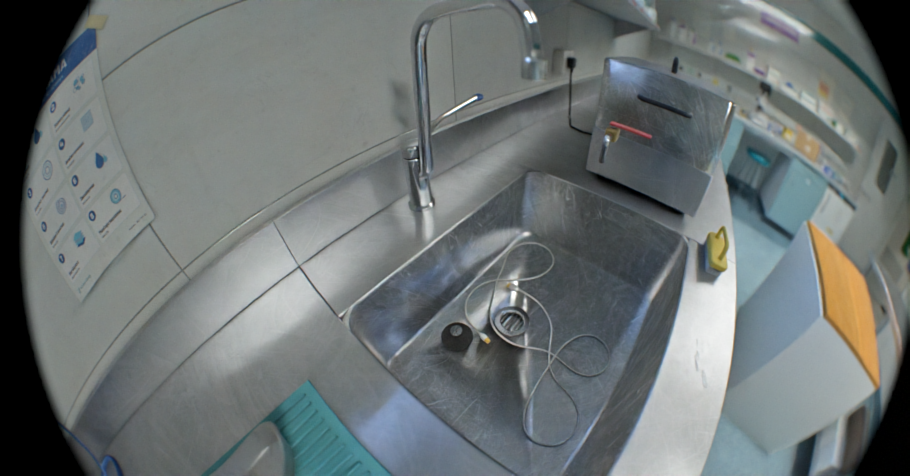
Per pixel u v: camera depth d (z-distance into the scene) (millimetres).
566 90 917
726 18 1290
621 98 432
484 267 645
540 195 643
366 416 253
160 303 225
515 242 714
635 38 1531
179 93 168
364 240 460
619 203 515
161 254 217
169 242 225
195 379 247
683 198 448
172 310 237
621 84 415
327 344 318
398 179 520
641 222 497
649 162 464
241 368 277
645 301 556
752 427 620
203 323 289
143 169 163
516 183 588
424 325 543
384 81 408
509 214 627
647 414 232
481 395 441
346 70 346
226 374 266
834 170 995
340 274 406
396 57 399
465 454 226
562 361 474
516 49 621
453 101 553
